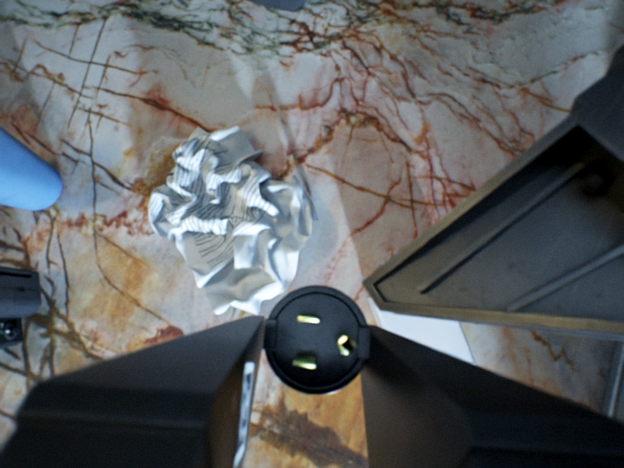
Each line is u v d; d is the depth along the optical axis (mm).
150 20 441
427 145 405
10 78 429
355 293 376
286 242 368
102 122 416
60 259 387
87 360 367
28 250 390
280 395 358
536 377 358
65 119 418
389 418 96
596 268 104
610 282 103
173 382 59
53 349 370
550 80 418
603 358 360
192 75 426
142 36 437
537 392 71
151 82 425
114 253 388
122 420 51
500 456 54
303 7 441
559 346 363
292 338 129
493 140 405
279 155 406
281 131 411
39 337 372
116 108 419
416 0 440
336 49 429
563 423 57
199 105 419
